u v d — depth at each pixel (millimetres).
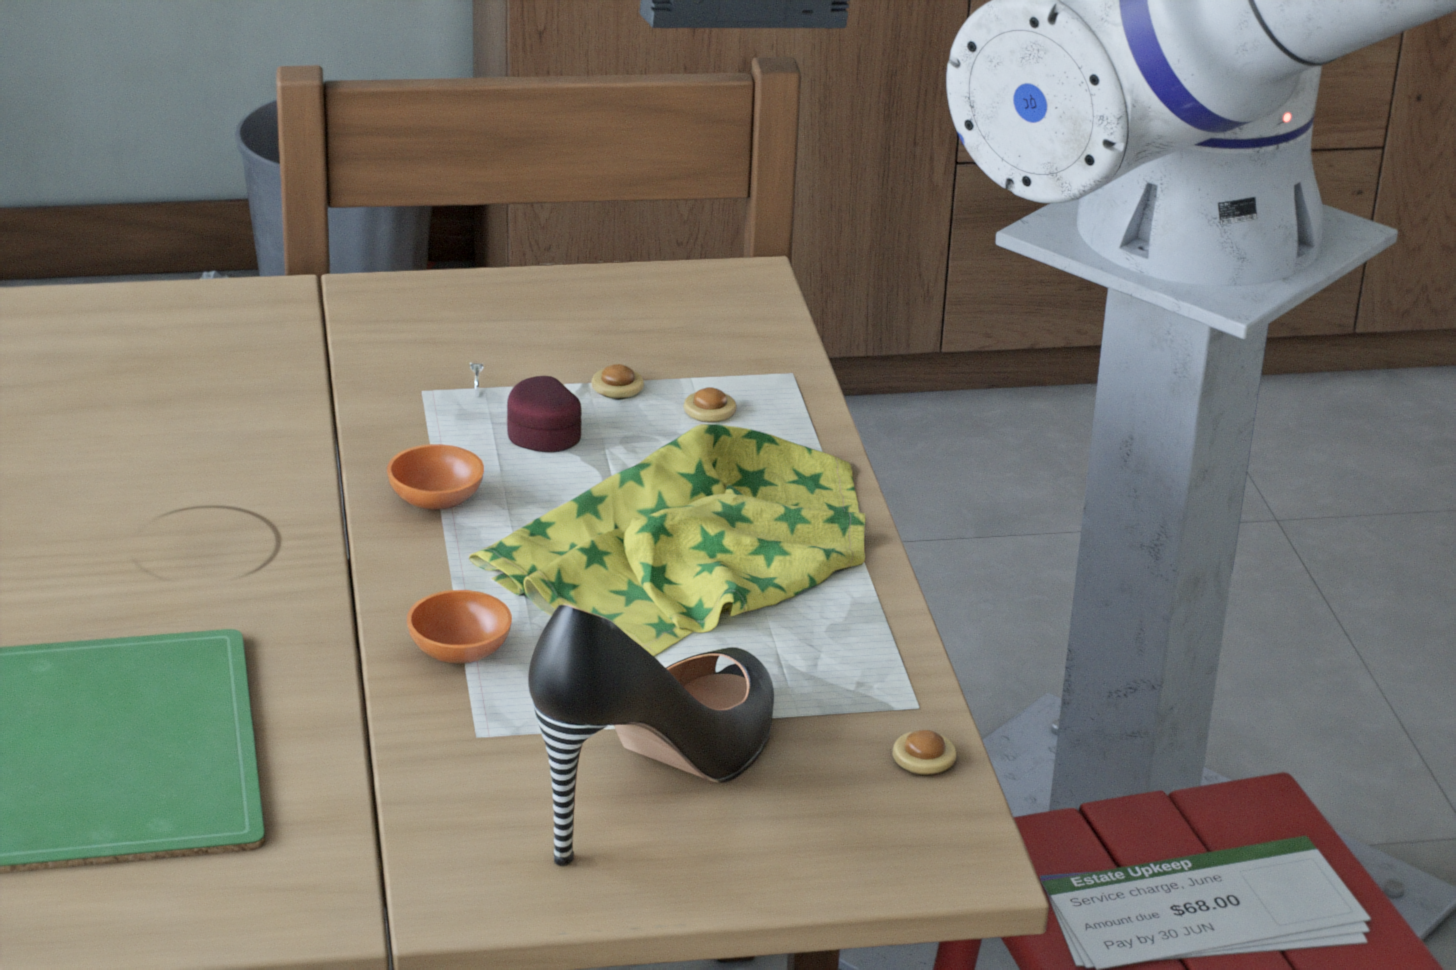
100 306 2196
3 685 1767
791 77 2288
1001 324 3609
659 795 1707
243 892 1618
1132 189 2374
